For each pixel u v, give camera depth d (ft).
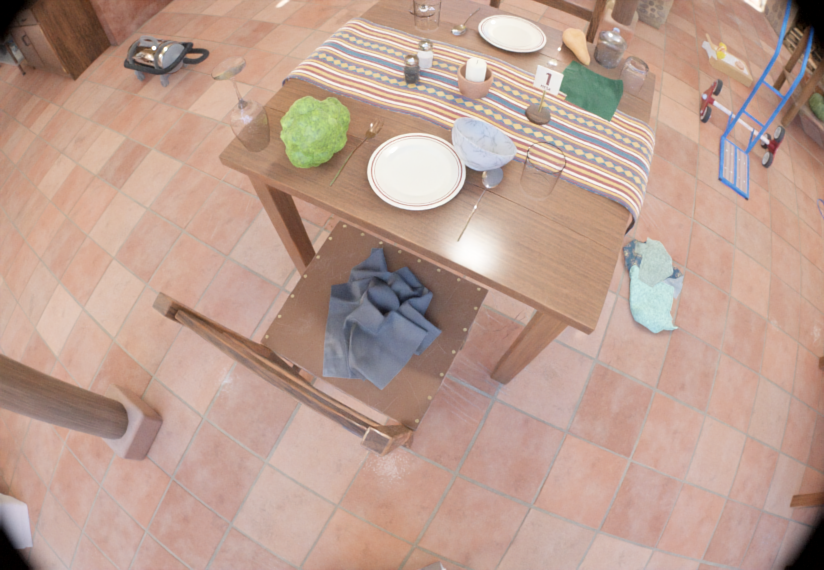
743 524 3.708
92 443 4.298
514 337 4.897
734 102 6.794
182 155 6.085
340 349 3.334
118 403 3.949
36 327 4.930
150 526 3.927
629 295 5.079
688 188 5.769
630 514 4.000
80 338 4.881
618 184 2.744
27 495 3.819
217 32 7.522
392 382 3.236
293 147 2.576
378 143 2.906
